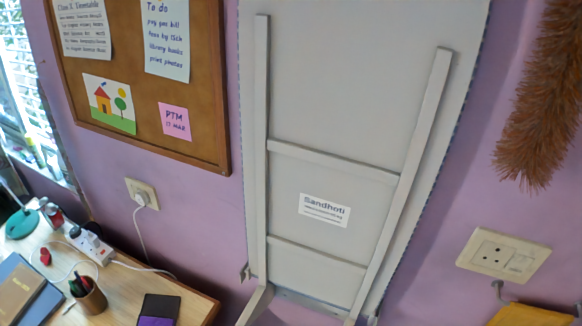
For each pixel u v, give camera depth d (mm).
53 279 872
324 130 472
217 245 871
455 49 336
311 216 584
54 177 1174
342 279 657
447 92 369
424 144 408
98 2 541
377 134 441
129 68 610
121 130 737
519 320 530
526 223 470
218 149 631
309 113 466
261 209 609
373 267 582
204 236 871
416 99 391
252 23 418
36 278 823
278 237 653
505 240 496
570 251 456
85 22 585
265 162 538
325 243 612
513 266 515
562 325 492
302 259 669
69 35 626
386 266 584
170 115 638
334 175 511
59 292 822
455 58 342
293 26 399
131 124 702
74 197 1140
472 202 494
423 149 413
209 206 780
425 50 352
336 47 394
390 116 418
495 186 461
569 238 445
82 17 580
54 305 783
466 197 494
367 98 417
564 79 276
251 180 592
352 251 596
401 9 336
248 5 404
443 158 421
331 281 676
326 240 606
